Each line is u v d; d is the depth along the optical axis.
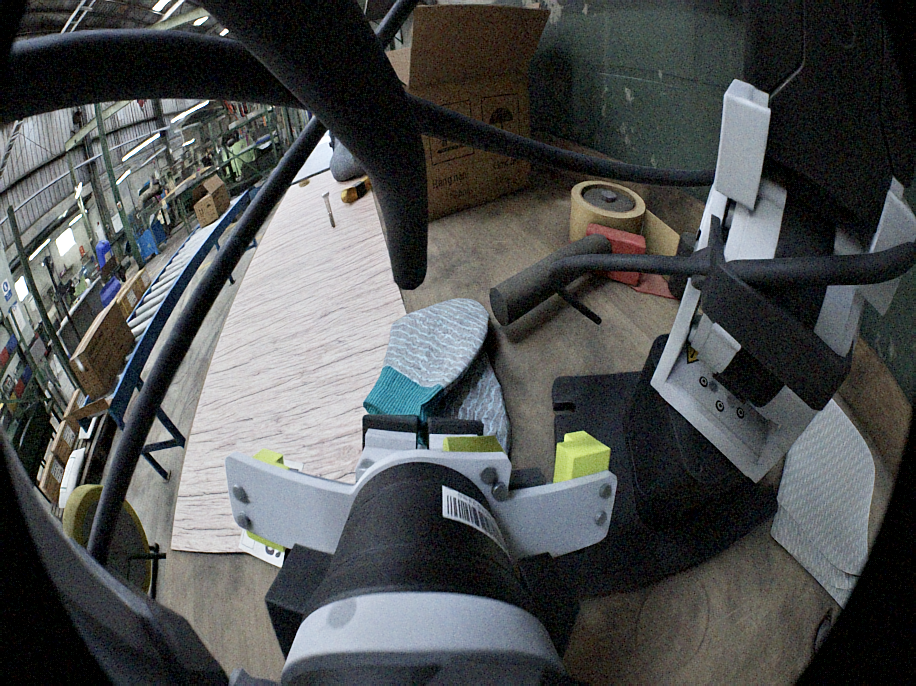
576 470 0.088
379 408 0.182
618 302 0.248
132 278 1.630
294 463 0.163
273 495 0.070
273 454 0.094
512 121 0.425
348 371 0.230
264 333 0.278
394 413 0.179
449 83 0.361
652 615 0.065
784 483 0.060
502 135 0.070
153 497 0.590
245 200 2.029
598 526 0.081
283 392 0.214
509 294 0.217
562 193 0.457
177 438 0.673
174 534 0.091
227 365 0.241
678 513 0.081
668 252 0.240
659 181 0.090
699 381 0.092
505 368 0.218
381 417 0.115
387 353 0.221
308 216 0.545
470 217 0.428
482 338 0.207
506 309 0.215
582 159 0.089
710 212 0.067
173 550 0.082
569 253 0.244
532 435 0.171
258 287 0.358
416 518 0.051
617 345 0.211
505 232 0.380
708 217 0.068
